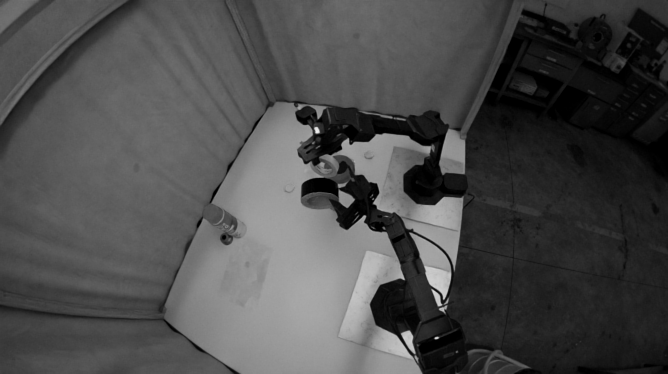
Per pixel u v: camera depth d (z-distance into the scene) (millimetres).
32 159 318
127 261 685
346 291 816
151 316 776
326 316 782
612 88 1091
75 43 338
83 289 497
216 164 1091
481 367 861
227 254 960
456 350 323
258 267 912
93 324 478
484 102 2051
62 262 427
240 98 1138
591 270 1091
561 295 1097
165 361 559
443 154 1023
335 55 961
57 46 281
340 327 747
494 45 626
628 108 1147
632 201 1179
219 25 812
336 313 782
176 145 825
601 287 999
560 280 1149
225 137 1108
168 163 817
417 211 905
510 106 1980
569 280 1124
